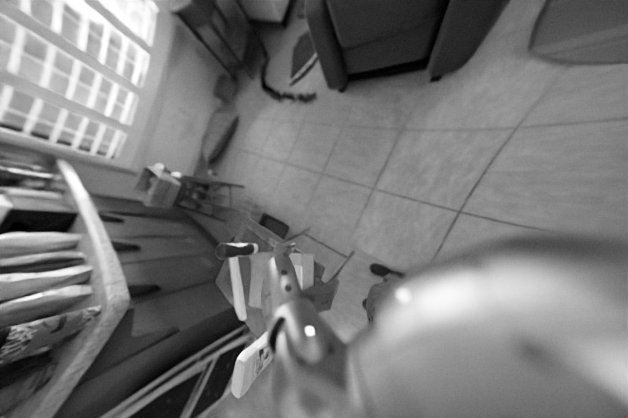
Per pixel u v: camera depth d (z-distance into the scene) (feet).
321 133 4.595
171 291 3.366
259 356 1.430
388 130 3.643
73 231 3.259
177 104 6.940
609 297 0.184
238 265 2.235
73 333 1.997
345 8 2.749
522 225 2.505
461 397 0.221
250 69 7.183
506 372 0.203
